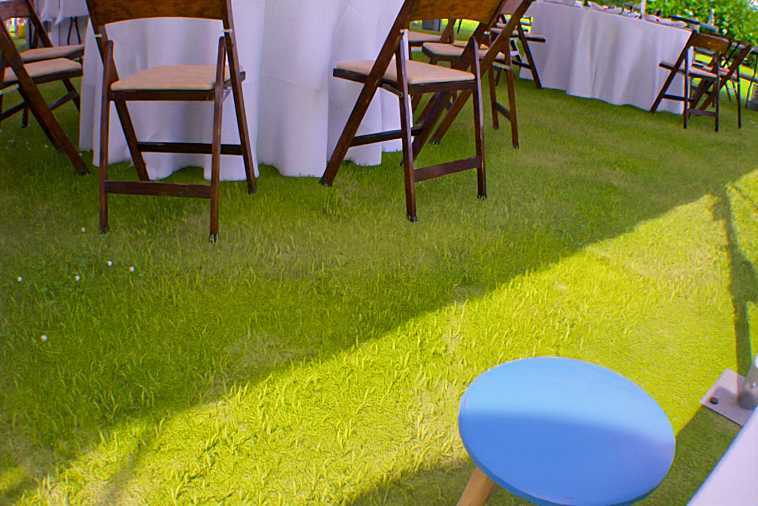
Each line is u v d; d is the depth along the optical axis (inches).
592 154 120.03
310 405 45.47
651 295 64.73
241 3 81.20
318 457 40.39
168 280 61.46
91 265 63.14
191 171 93.65
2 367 44.91
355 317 56.81
